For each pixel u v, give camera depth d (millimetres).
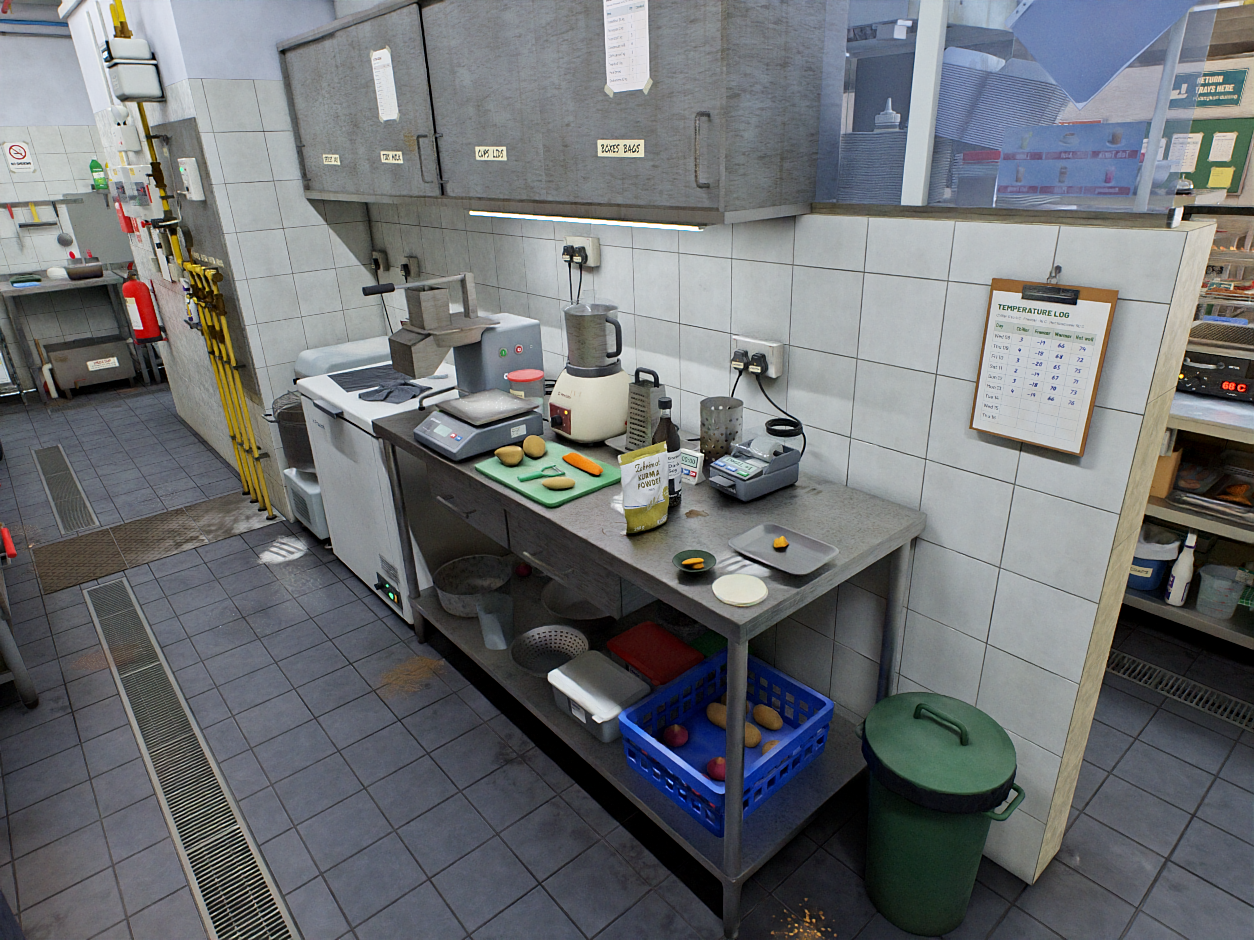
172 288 4451
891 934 1740
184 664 2779
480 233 2923
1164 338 1326
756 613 1403
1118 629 2766
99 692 2648
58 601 3216
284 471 3652
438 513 2837
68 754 2373
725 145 1571
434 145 2429
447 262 3186
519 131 2126
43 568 3479
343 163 3081
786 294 1903
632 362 2440
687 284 2156
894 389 1746
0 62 5674
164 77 3311
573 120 1915
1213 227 1336
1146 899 1798
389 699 2558
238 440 3935
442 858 1972
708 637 2354
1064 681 1630
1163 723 2323
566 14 1828
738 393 2123
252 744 2384
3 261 5992
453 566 2777
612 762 1990
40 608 3170
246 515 3921
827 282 1803
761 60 1572
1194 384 2516
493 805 2126
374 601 3125
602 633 2520
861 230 1698
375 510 2828
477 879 1912
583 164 1933
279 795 2188
